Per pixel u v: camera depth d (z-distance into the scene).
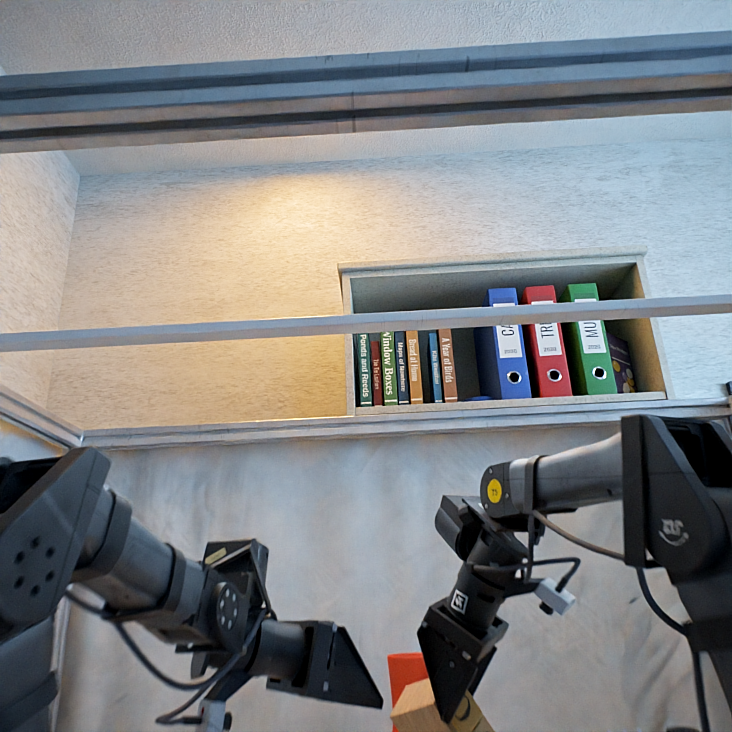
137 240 2.112
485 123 0.472
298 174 2.184
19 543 0.347
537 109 0.461
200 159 2.165
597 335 1.579
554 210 2.090
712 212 2.063
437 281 1.681
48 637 0.373
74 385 1.930
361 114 0.464
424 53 0.451
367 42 1.744
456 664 0.689
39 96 0.461
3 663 0.340
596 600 1.217
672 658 1.190
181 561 0.524
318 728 1.174
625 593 1.226
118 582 0.462
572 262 1.634
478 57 0.447
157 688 1.195
